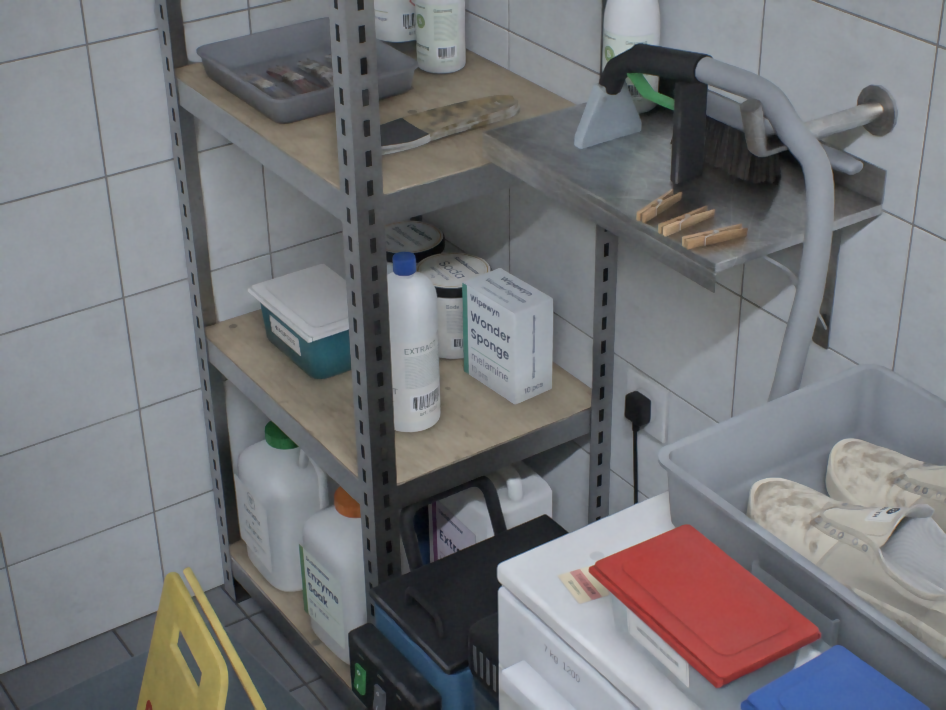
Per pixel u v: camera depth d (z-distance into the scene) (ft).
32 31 7.204
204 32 7.685
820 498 4.997
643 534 5.156
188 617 5.941
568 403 7.621
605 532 5.168
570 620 4.804
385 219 6.427
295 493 8.322
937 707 4.347
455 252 8.086
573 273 7.604
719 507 4.845
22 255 7.638
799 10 5.838
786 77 5.999
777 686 4.226
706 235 5.517
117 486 8.513
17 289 7.698
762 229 5.604
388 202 6.400
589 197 5.890
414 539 7.291
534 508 8.006
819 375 6.349
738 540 4.873
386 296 6.587
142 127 7.712
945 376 5.776
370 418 6.818
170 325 8.275
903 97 5.546
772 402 5.324
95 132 7.584
